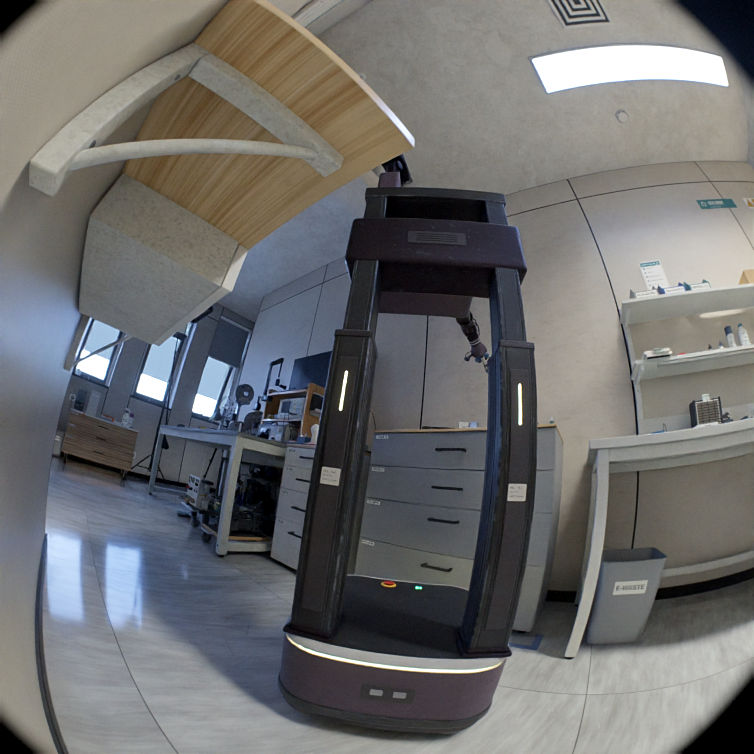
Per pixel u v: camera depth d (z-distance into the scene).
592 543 0.681
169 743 0.172
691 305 0.927
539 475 1.005
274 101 0.203
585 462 1.278
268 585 1.221
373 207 0.819
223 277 0.400
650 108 0.809
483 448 1.194
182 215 0.350
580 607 0.610
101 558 0.850
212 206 0.352
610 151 1.352
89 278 0.382
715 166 0.749
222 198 0.339
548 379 1.557
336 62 0.170
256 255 3.430
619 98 0.902
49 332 0.316
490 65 1.109
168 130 0.227
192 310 0.477
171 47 0.109
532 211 1.926
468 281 0.758
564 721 0.253
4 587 0.127
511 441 0.533
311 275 3.620
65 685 0.159
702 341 0.938
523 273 0.679
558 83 1.031
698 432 0.526
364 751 0.277
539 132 1.482
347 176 0.300
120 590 0.690
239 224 0.387
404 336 2.363
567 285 1.618
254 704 0.390
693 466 0.844
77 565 0.686
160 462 3.678
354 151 0.266
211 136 0.245
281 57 0.162
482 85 1.276
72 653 0.269
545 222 1.829
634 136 1.112
